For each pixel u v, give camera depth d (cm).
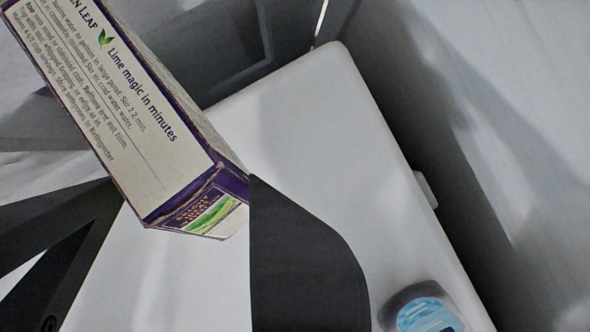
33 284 11.4
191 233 14.2
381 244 45.2
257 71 106.1
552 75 30.4
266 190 12.4
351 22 68.9
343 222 45.0
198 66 76.5
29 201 11.3
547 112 33.2
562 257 43.1
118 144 11.9
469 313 46.0
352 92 44.3
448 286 45.7
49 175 102.7
